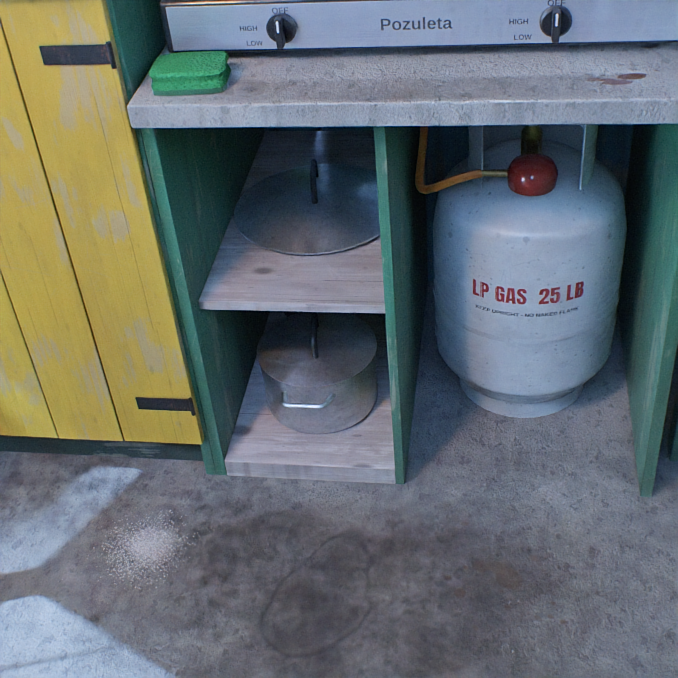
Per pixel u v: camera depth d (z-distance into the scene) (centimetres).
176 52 131.8
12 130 132.2
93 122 129.8
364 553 156.6
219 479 171.3
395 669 140.5
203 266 154.8
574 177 153.1
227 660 144.1
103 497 170.4
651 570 149.6
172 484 171.4
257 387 183.0
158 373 156.3
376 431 171.7
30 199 138.8
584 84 118.8
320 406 161.8
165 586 155.1
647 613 144.0
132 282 145.6
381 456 167.2
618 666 138.0
